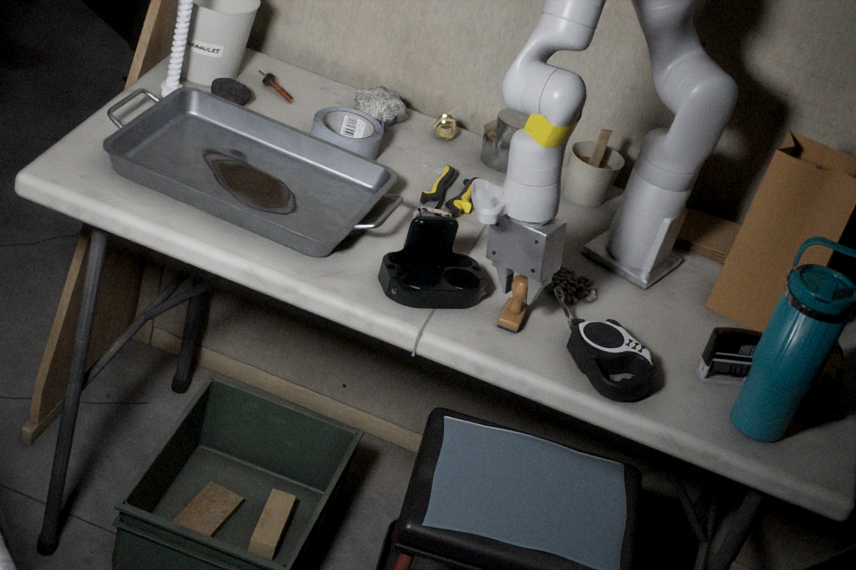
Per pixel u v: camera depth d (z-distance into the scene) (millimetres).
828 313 1856
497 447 2365
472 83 2510
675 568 2761
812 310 1857
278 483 2768
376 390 2893
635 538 2279
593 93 2453
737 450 1957
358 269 2085
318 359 2898
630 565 2222
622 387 1957
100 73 3871
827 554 2762
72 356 2283
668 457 2340
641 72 2410
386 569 2544
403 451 2941
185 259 2056
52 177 2085
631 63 2408
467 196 2287
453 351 1997
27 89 3716
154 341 3007
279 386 2966
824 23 2282
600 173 2349
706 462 1960
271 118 2288
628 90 2432
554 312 2118
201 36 2352
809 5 2276
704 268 2323
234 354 2956
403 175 2329
